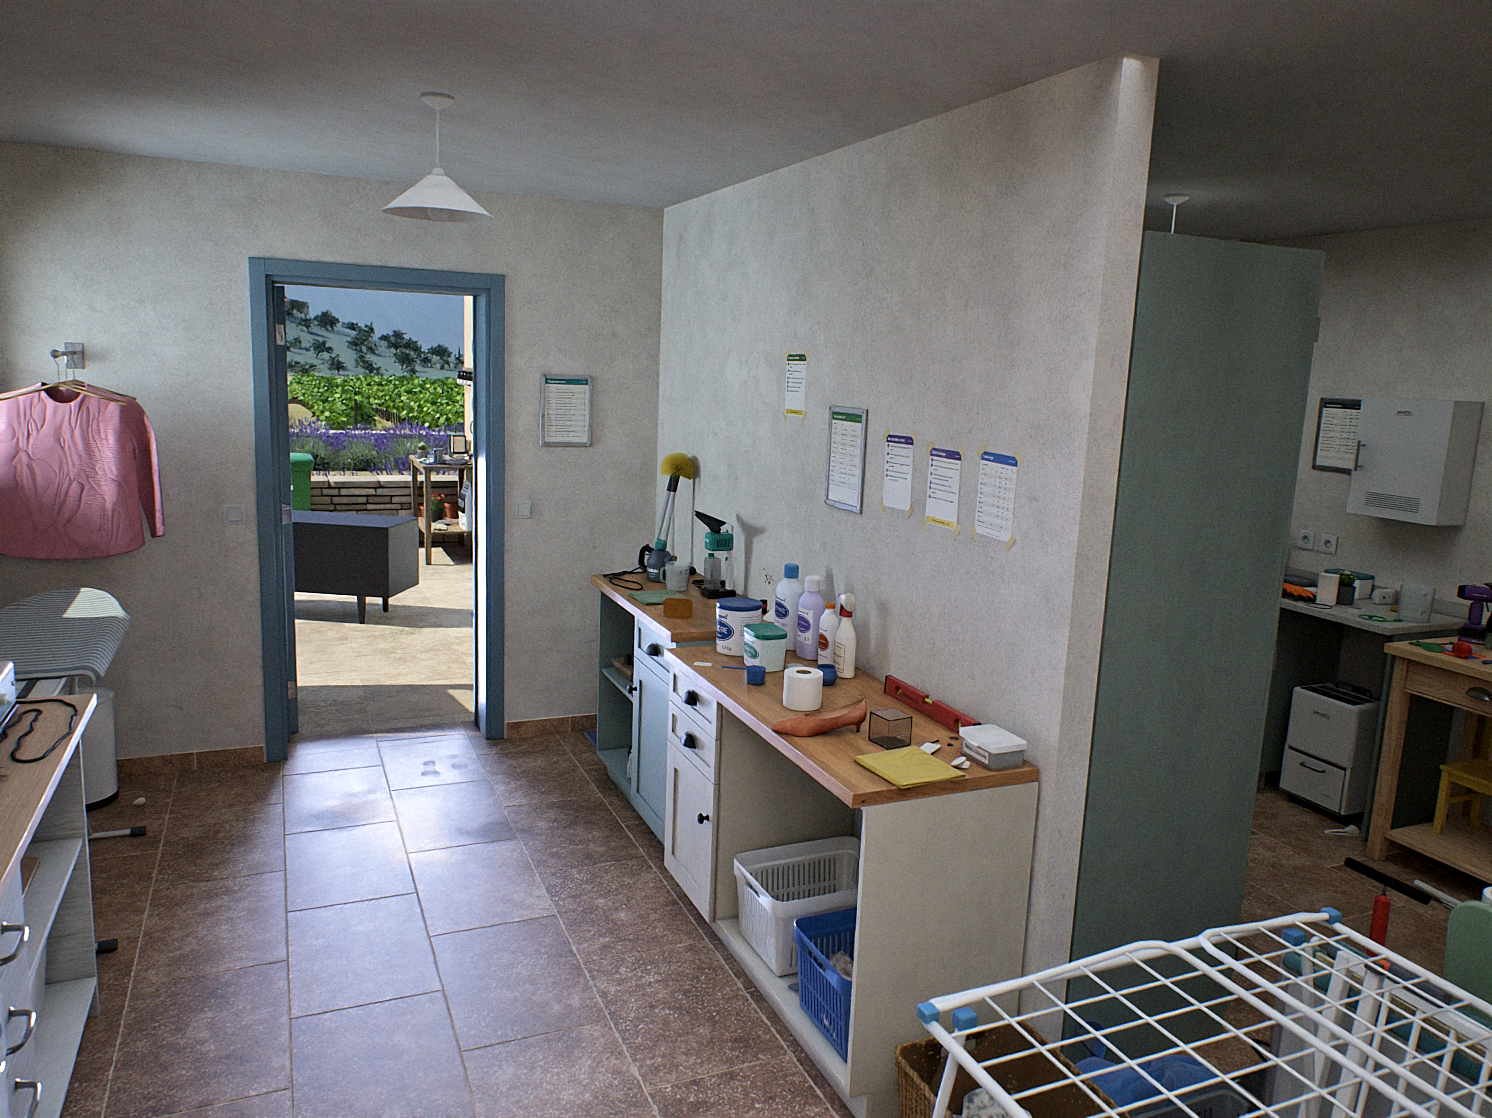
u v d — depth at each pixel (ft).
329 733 16.751
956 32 7.307
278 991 10.022
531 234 15.704
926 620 10.123
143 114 11.106
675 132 10.888
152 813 13.666
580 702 17.277
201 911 11.369
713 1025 9.785
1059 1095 8.154
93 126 11.853
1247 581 8.999
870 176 10.799
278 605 15.196
